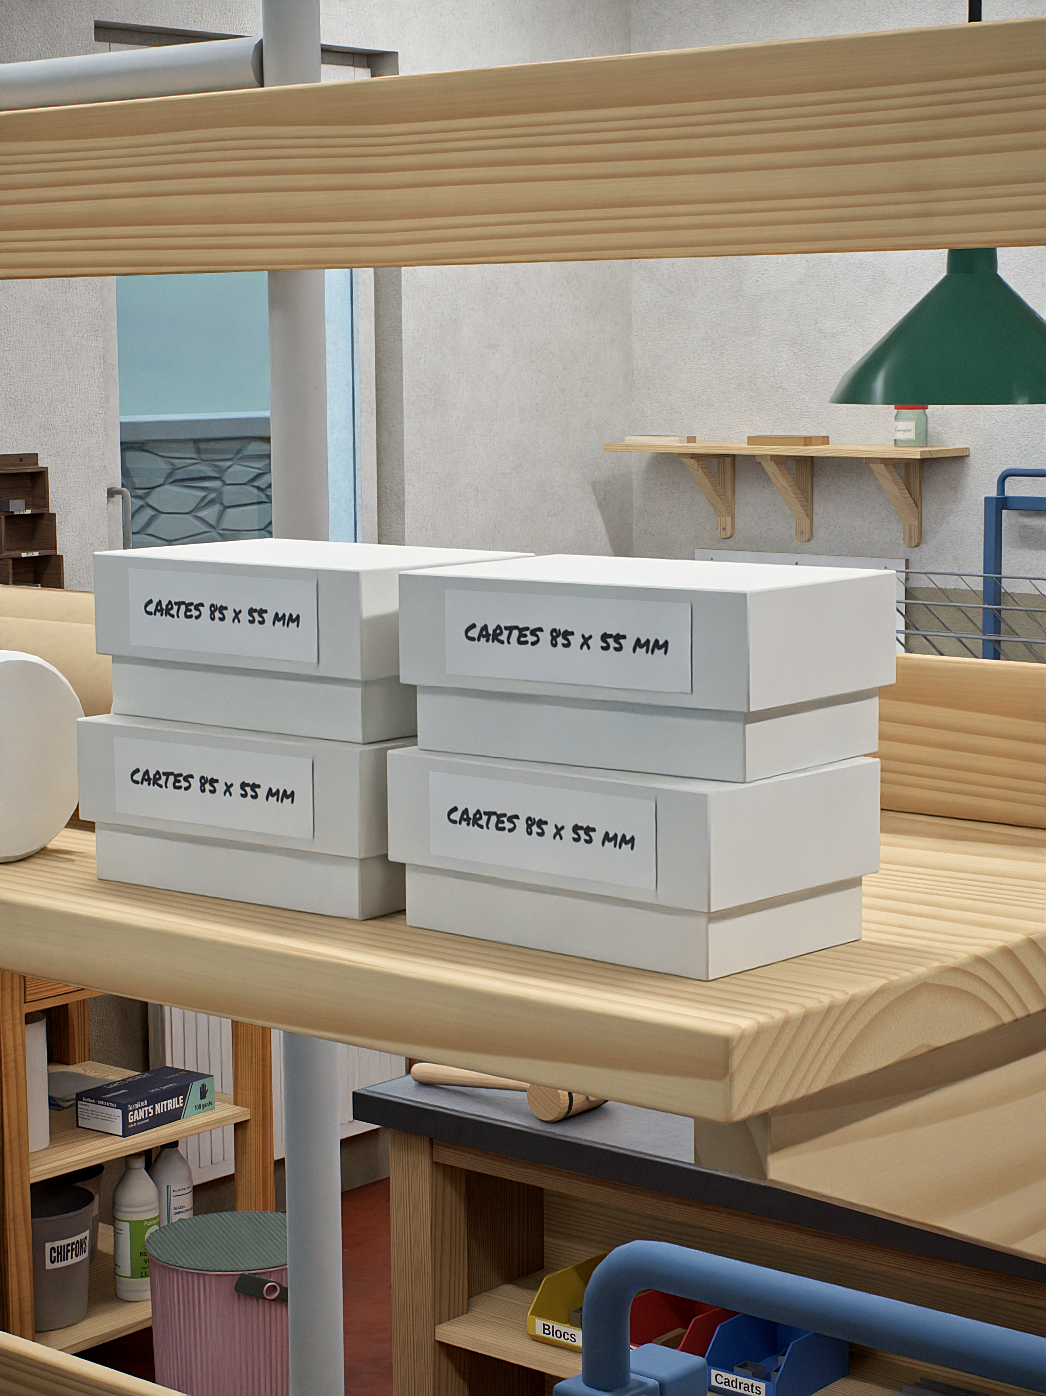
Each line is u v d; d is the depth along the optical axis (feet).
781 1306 3.222
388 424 20.090
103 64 3.326
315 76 3.151
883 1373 11.103
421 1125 11.426
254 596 2.218
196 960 2.148
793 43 2.616
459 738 2.113
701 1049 1.837
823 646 2.014
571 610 2.023
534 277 20.957
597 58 2.768
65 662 2.656
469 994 1.966
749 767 1.964
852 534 20.757
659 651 1.980
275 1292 15.174
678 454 21.024
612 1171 10.787
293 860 2.212
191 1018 18.484
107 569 2.334
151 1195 16.455
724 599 1.943
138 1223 16.424
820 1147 1.983
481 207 2.883
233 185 3.113
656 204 2.738
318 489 3.203
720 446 20.645
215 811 2.246
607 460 21.783
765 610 1.949
